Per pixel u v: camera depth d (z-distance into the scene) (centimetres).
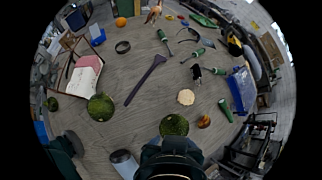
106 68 26.6
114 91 25.5
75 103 20.8
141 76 28.3
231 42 37.8
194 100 29.8
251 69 51.4
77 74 17.8
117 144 21.6
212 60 36.8
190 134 26.7
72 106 20.1
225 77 36.2
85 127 20.0
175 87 29.6
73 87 15.2
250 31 96.4
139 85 26.0
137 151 22.3
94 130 20.8
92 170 13.9
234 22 109.1
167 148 7.8
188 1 209.5
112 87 25.6
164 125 19.4
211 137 27.7
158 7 24.5
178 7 202.3
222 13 118.2
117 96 25.4
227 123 30.6
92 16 129.4
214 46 40.6
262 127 76.2
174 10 183.8
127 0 59.4
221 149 106.2
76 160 12.3
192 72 30.5
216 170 72.5
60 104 17.7
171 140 8.6
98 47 27.7
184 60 30.4
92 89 20.7
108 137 21.5
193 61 33.9
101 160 17.8
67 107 19.1
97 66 21.7
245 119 133.7
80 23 88.3
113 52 28.4
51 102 11.3
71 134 14.8
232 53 42.2
